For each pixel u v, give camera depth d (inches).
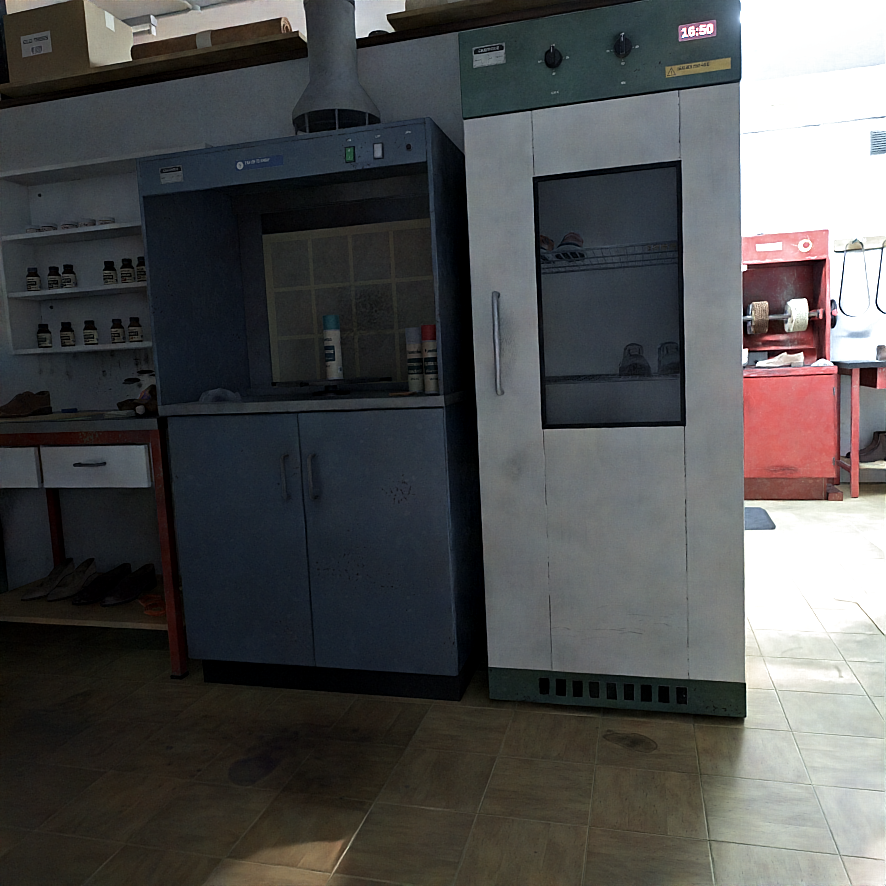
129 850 60.92
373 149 76.24
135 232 111.61
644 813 62.38
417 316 97.91
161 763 74.26
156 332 85.82
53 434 95.39
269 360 104.90
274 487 84.77
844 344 196.60
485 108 75.32
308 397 88.72
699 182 70.92
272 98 105.94
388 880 55.87
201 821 64.37
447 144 81.17
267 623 87.05
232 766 73.04
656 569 76.13
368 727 79.47
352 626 84.21
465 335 87.48
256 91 106.44
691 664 76.30
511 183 75.50
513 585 80.28
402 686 85.96
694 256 71.79
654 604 76.58
